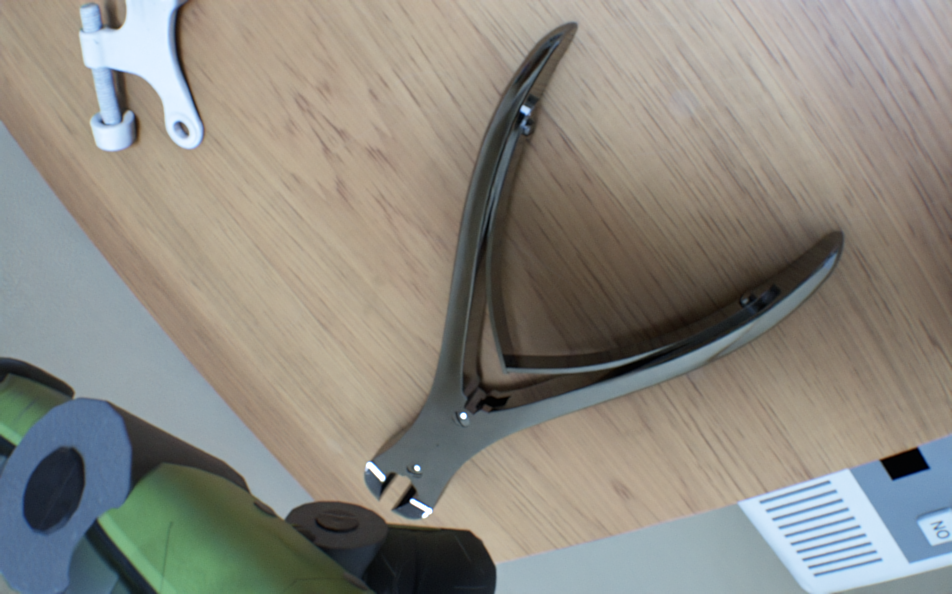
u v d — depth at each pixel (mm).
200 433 355
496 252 219
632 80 185
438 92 212
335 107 231
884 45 153
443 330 261
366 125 230
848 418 207
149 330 359
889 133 162
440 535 92
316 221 262
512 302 241
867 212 174
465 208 207
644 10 174
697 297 209
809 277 172
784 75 167
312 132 241
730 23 166
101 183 312
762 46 166
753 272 197
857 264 182
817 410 210
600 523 279
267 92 241
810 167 176
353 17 211
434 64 208
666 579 568
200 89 254
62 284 334
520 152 203
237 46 236
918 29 147
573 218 214
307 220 263
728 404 224
